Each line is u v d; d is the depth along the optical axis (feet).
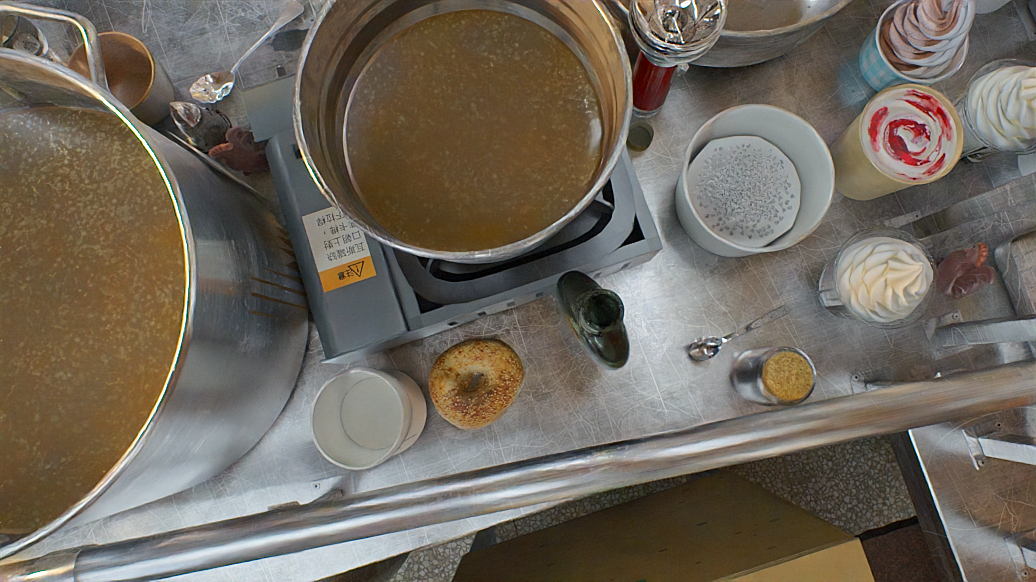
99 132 1.850
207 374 1.604
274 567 2.147
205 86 2.344
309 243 1.980
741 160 2.196
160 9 2.401
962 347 2.215
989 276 1.995
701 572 2.345
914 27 2.099
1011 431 2.188
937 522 2.183
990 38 2.366
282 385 2.096
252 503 2.173
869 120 2.010
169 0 2.405
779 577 2.202
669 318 2.244
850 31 2.373
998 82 2.021
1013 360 2.218
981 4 2.323
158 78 2.152
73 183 1.831
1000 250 2.208
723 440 1.673
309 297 2.032
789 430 1.670
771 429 1.674
